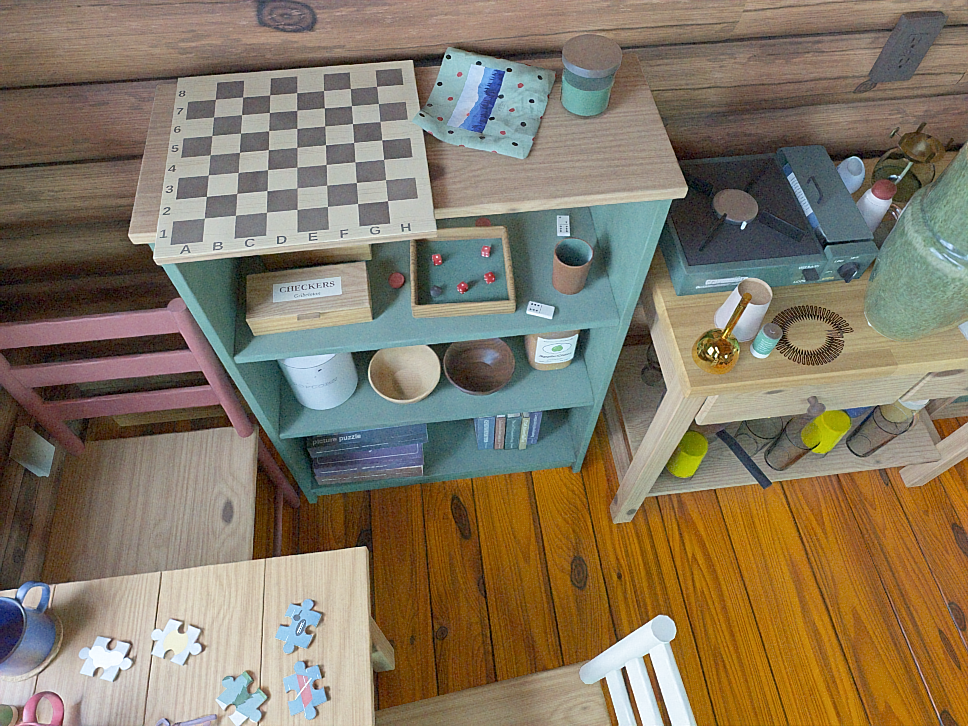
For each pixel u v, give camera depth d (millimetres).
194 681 934
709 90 1212
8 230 1320
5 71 1023
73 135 1126
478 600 1700
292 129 979
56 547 1302
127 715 911
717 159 1281
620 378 1831
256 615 980
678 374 1148
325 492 1819
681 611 1694
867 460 1719
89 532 1318
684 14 1082
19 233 1324
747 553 1772
